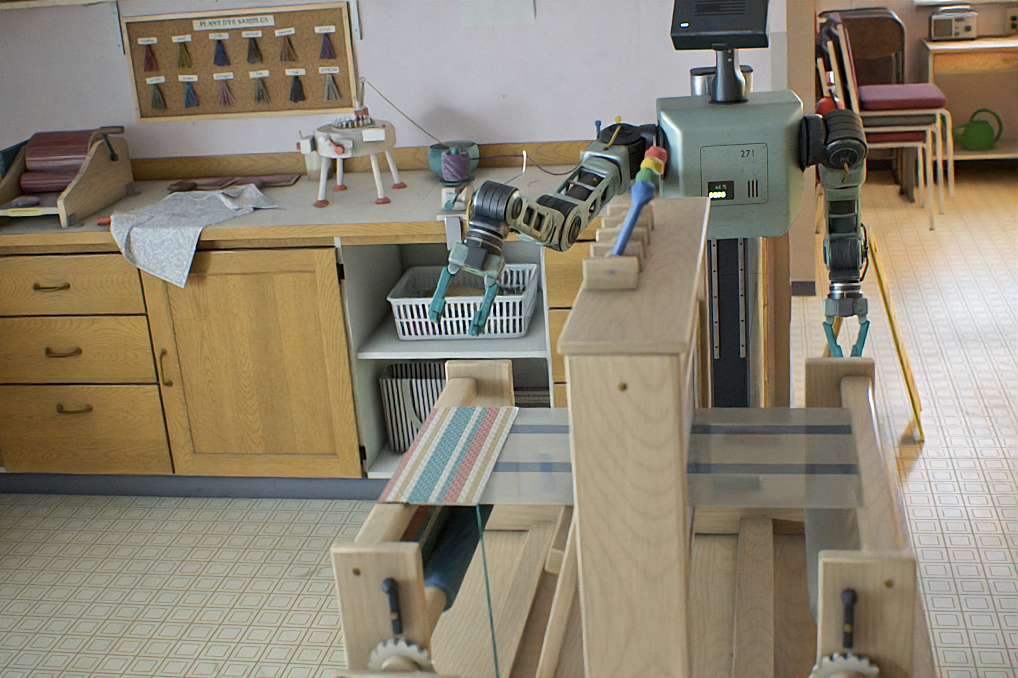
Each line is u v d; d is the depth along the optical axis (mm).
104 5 4112
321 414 3776
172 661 3159
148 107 4186
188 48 4096
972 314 5023
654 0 3811
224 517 3873
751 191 2718
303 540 3701
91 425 3918
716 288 2996
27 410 3941
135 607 3414
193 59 4106
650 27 3839
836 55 5954
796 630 1786
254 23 4032
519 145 4008
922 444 3980
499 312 3802
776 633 1783
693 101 2777
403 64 4006
